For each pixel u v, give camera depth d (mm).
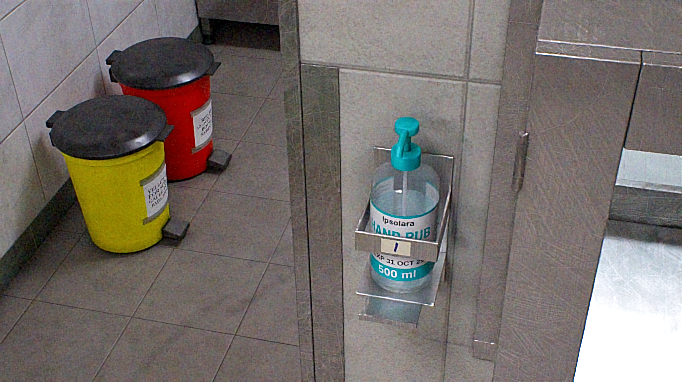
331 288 1078
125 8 3027
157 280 2568
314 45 886
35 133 2588
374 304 934
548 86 617
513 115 870
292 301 2490
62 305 2492
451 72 866
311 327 1126
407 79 883
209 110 2895
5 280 2541
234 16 3599
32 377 2282
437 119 902
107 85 2975
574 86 612
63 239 2724
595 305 1089
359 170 965
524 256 710
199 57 2791
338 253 1042
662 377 996
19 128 2505
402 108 904
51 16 2589
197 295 2515
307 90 917
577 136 635
